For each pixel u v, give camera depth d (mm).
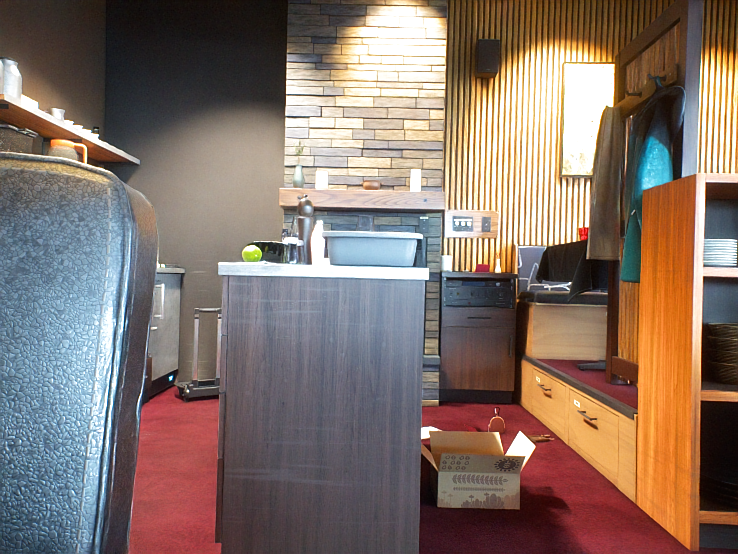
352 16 4064
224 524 1664
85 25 4203
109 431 304
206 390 3983
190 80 4507
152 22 4511
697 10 2363
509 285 4099
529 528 2064
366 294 1662
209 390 3994
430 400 3959
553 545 1939
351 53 4061
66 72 3958
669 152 2403
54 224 316
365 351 1662
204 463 2672
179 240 4506
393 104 4052
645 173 2383
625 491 2419
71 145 3113
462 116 4473
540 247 4405
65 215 318
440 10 4052
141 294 341
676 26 2520
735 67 4442
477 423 3531
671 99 2440
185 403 3883
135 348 333
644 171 2385
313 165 4055
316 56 4055
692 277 1950
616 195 2879
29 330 304
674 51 2520
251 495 1664
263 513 1663
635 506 2302
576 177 4435
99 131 4430
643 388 2275
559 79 4455
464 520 2113
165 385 4268
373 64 4065
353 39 4061
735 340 2063
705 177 1944
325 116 4060
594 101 4408
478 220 4444
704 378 2211
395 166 4058
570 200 4451
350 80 4054
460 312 4066
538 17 4456
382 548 1660
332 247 1688
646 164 2389
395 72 4055
